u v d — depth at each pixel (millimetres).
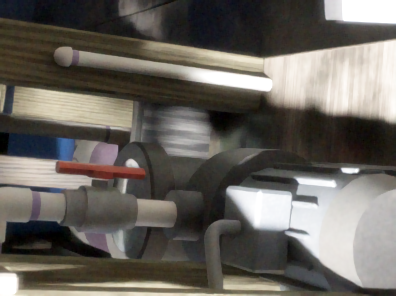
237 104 1421
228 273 1052
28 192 1041
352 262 893
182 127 2096
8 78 1262
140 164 1235
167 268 1017
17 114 2138
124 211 1082
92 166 1080
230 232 983
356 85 1212
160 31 3058
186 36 2859
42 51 1283
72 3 4016
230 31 2583
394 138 1127
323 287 949
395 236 915
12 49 1264
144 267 1005
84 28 3845
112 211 1069
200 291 816
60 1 4193
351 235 895
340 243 902
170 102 1401
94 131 2335
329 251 912
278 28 2336
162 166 1216
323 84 1284
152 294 779
